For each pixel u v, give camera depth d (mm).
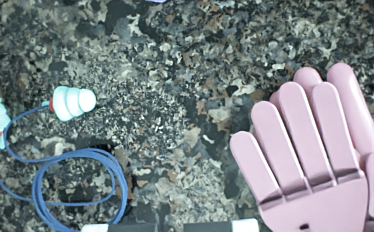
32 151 610
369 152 506
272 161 524
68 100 563
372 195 502
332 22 515
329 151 509
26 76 605
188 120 559
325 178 512
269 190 527
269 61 534
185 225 129
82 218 599
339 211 511
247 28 537
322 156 511
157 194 574
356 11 509
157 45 563
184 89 558
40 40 598
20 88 608
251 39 537
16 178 618
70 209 602
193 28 551
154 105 568
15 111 612
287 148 520
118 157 583
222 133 551
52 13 592
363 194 504
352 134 508
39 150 607
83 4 582
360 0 507
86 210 597
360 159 507
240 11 538
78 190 598
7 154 619
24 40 603
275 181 525
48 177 607
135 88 572
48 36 595
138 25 567
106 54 578
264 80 536
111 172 567
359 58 511
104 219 592
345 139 505
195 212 564
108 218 591
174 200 569
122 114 578
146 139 573
